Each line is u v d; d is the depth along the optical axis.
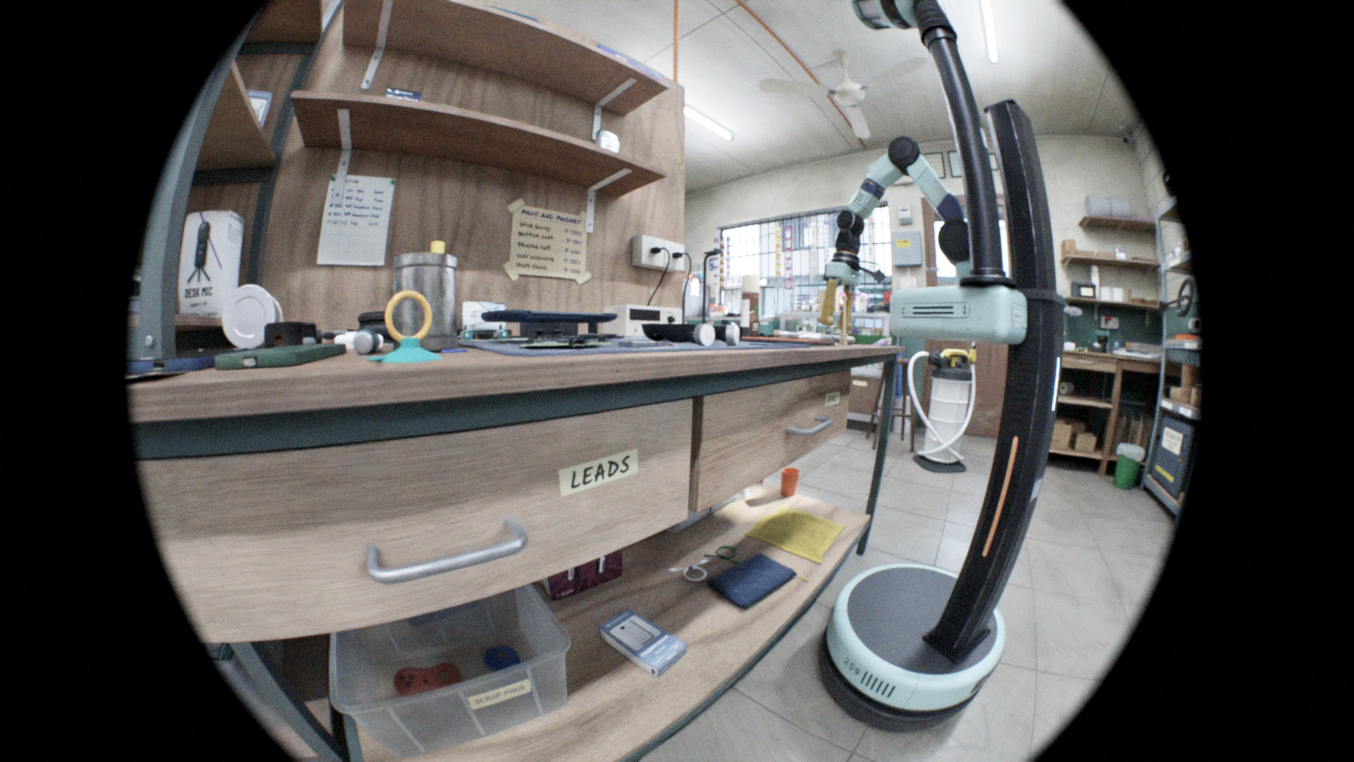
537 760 0.295
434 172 0.618
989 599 0.370
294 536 0.122
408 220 0.600
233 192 0.306
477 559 0.175
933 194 0.519
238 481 0.099
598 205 0.924
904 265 2.714
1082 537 0.730
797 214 3.574
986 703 0.349
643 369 0.261
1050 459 1.578
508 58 0.613
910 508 1.359
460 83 0.604
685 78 2.162
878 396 2.409
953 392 1.703
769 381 0.437
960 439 1.719
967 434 2.390
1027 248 0.349
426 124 0.476
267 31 0.207
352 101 0.339
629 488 0.300
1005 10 0.711
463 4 0.406
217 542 0.082
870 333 2.931
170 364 0.076
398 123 0.446
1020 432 0.368
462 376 0.174
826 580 0.777
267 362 0.125
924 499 1.423
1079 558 0.634
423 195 0.612
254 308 0.211
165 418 0.055
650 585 0.769
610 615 0.656
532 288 0.824
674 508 0.342
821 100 2.230
